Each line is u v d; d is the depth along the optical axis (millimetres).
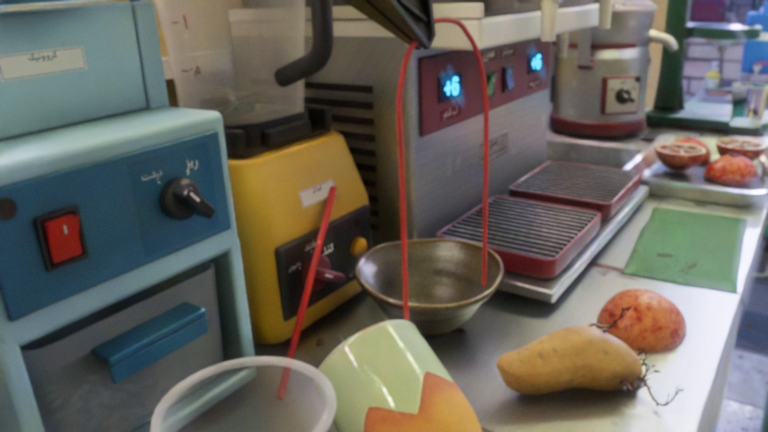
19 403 362
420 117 668
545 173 926
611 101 1270
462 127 753
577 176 900
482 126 797
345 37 674
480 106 774
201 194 446
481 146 803
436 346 585
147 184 408
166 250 430
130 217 402
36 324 364
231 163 553
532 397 506
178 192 407
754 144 1076
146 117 443
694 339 575
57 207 360
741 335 2204
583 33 1229
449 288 641
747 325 2262
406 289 465
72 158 366
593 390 511
